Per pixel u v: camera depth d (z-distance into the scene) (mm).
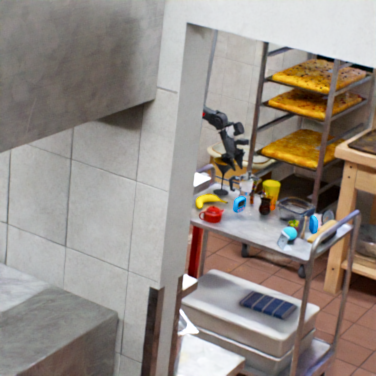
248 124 6722
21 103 2028
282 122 6583
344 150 5587
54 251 2774
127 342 2721
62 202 2710
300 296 5870
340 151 5601
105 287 2710
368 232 6161
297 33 2211
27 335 2534
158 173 2514
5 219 2840
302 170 6600
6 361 2417
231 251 6331
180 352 3318
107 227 2649
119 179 2585
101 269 2700
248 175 4837
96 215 2658
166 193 2518
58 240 2755
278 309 4814
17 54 1975
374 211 6281
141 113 2493
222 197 4935
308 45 2205
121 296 2689
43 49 2038
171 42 2390
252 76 6609
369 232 6161
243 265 6167
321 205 6139
